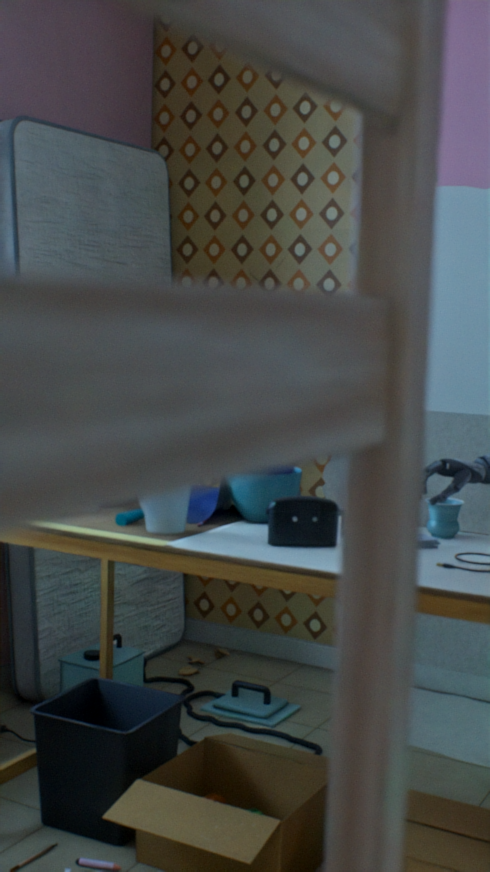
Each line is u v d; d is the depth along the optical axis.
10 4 3.337
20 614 3.378
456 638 3.644
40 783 2.613
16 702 3.453
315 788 2.557
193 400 0.602
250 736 3.237
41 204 3.349
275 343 0.684
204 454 0.617
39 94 3.493
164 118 4.034
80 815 2.571
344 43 0.738
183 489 0.600
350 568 0.897
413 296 0.854
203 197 3.981
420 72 0.832
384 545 0.880
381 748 0.897
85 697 2.802
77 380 0.507
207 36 0.601
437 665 3.686
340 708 0.913
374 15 0.779
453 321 3.553
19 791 2.813
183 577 4.113
